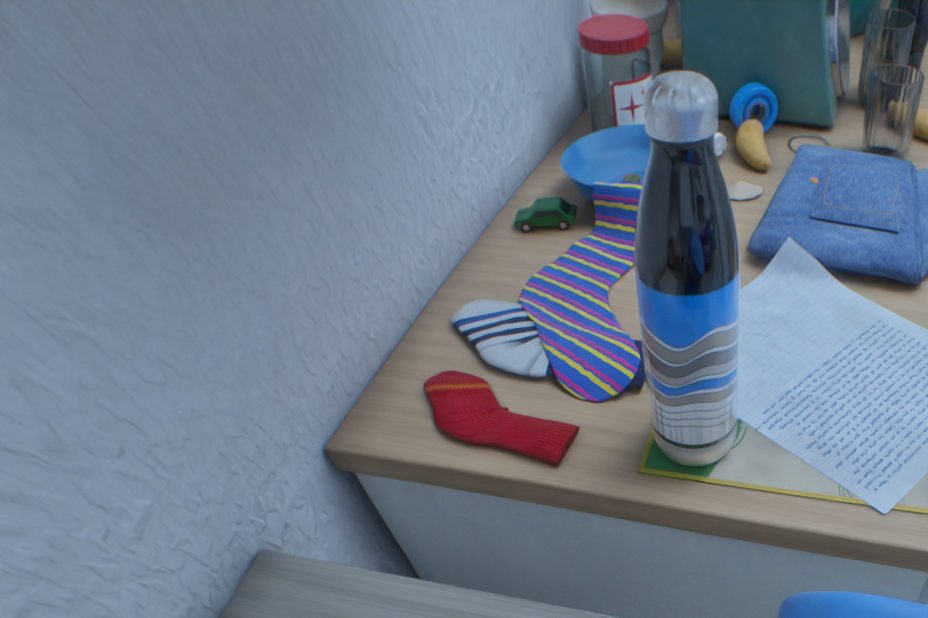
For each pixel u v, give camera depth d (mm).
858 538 520
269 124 458
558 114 853
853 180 715
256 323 467
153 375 404
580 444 568
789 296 675
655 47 836
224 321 441
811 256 679
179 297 412
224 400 453
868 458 559
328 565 502
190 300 418
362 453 562
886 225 693
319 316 528
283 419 514
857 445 567
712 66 836
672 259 401
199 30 429
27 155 367
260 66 455
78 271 375
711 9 786
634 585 651
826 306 667
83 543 385
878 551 526
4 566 364
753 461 558
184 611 452
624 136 794
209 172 425
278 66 465
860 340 638
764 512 532
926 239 703
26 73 372
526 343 620
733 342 467
